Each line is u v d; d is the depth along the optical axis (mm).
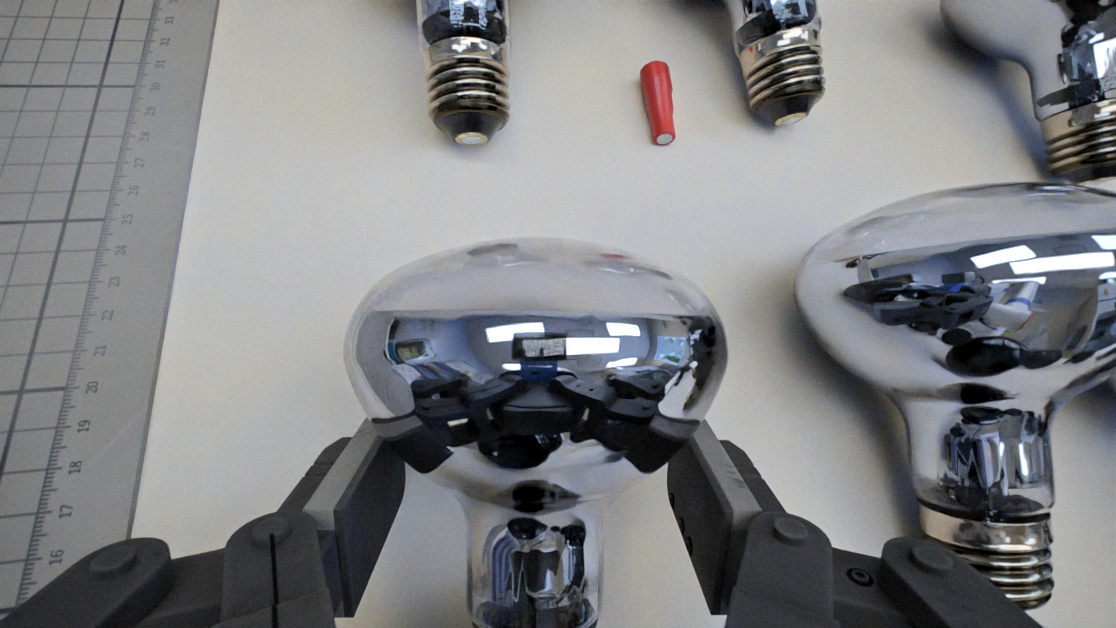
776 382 163
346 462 101
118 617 67
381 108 184
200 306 150
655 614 135
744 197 188
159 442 136
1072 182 202
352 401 146
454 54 159
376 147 178
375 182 173
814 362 167
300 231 163
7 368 136
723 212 185
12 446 130
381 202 170
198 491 133
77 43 176
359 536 96
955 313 109
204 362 145
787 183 193
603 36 210
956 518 130
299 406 143
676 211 183
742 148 197
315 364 148
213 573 79
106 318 144
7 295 143
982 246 106
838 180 197
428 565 133
